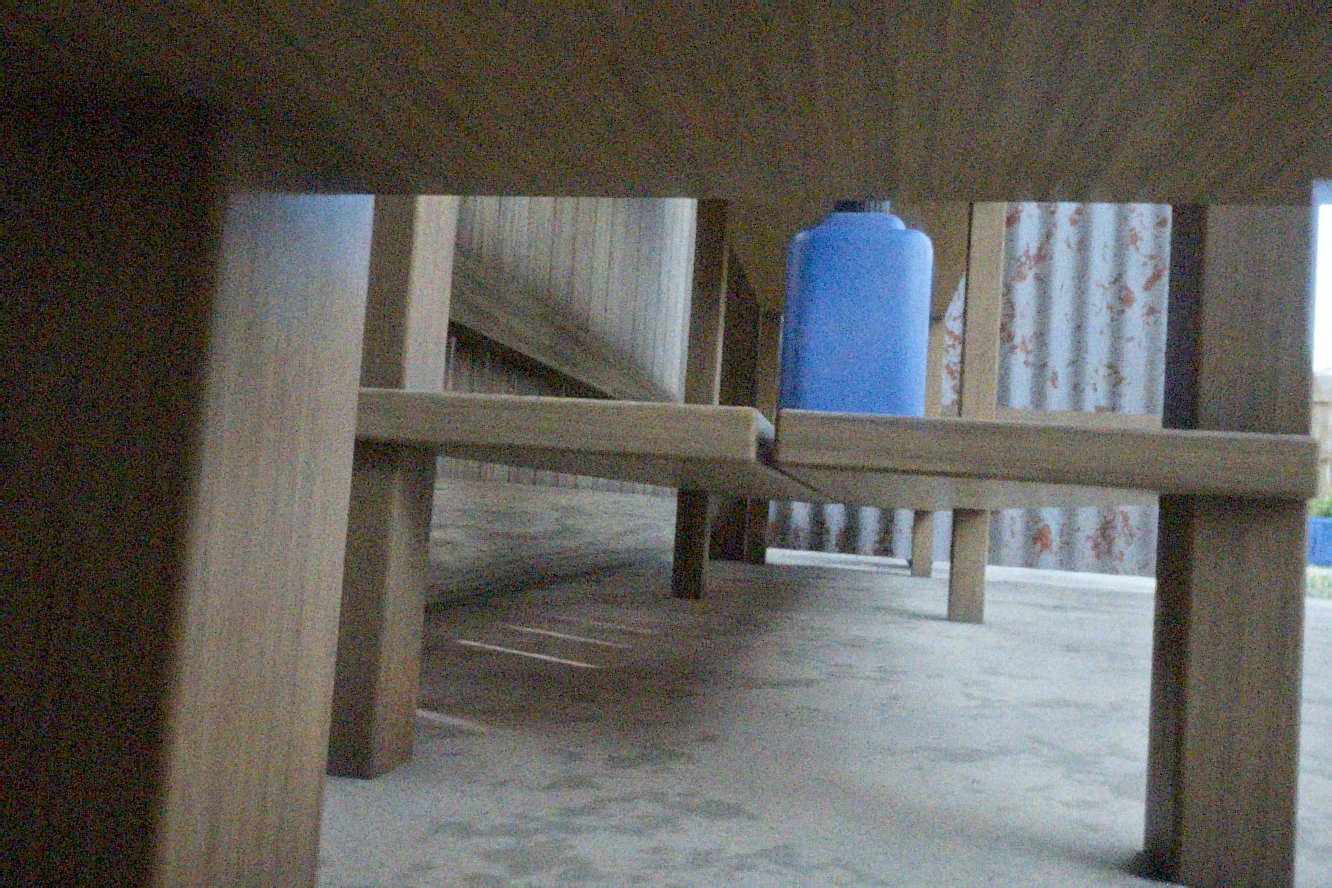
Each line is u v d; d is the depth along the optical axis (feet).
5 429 0.722
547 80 0.628
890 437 1.218
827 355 2.836
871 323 2.823
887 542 7.342
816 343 2.842
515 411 1.308
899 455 1.214
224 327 0.717
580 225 5.179
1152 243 7.157
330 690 0.894
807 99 0.629
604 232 5.647
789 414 1.243
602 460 1.434
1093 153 0.686
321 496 0.860
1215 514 1.176
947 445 1.205
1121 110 0.613
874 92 0.612
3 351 0.727
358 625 1.364
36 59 0.651
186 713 0.701
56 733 0.699
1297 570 1.156
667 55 0.581
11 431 0.721
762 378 7.092
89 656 0.698
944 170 0.740
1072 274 7.247
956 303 7.377
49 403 0.717
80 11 0.577
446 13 0.548
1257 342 1.179
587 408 1.290
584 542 5.315
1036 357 7.250
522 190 0.862
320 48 0.604
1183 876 1.158
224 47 0.612
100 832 0.688
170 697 0.689
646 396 6.253
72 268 0.720
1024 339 7.263
